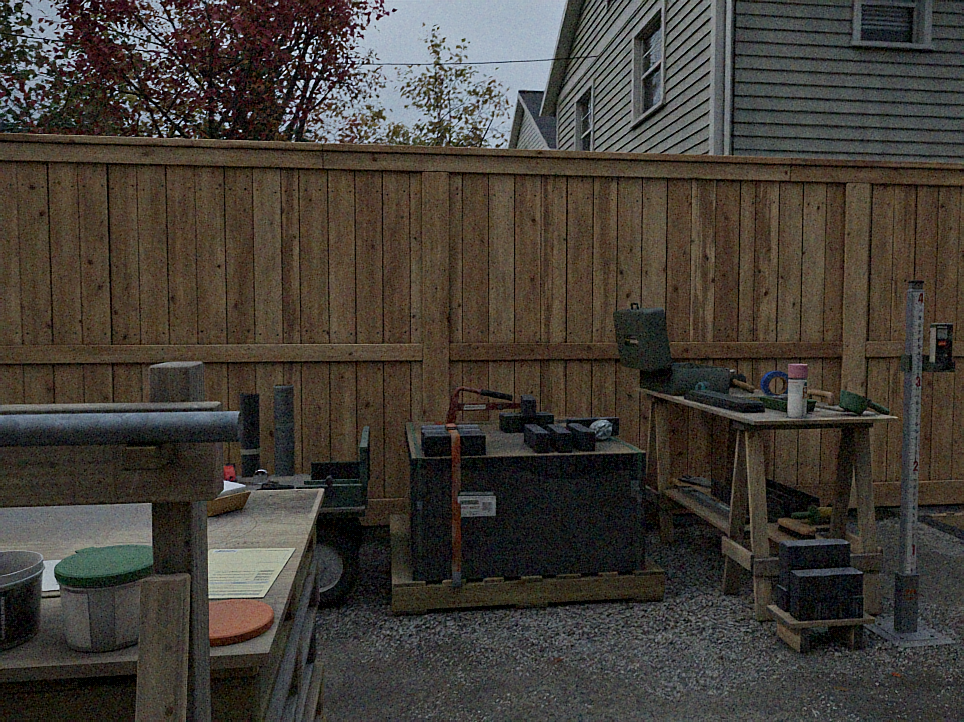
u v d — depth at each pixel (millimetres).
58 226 3651
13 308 3644
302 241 3814
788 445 4238
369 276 3869
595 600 3017
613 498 2970
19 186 3619
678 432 4144
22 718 837
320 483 2940
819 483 4282
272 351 3805
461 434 2918
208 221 3746
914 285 2631
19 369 3662
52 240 3651
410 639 2653
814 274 4205
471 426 3133
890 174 4219
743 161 4081
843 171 4179
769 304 4178
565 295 4015
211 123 8607
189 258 3743
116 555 914
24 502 661
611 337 4064
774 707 2187
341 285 3852
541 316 4004
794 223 4173
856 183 4192
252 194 3770
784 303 4190
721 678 2365
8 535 1310
